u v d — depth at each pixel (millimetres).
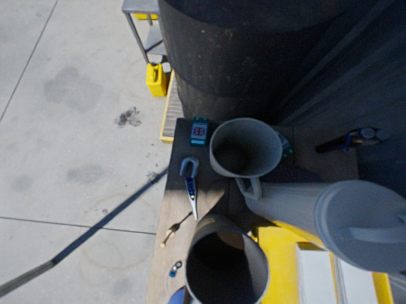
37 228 1238
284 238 429
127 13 1056
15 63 1643
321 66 814
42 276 1155
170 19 457
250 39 402
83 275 1153
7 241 1217
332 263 413
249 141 414
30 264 1176
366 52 558
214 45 441
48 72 1609
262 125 322
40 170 1354
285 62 505
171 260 423
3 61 1652
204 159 491
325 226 170
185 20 406
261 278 265
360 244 163
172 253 427
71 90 1552
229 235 365
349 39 662
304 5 416
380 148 480
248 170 418
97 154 1384
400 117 465
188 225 444
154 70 1332
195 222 446
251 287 271
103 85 1562
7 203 1289
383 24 542
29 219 1255
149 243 1201
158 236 438
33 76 1599
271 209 296
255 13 411
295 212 222
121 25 1756
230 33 387
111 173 1340
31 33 1744
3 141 1426
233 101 705
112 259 1177
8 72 1616
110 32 1733
